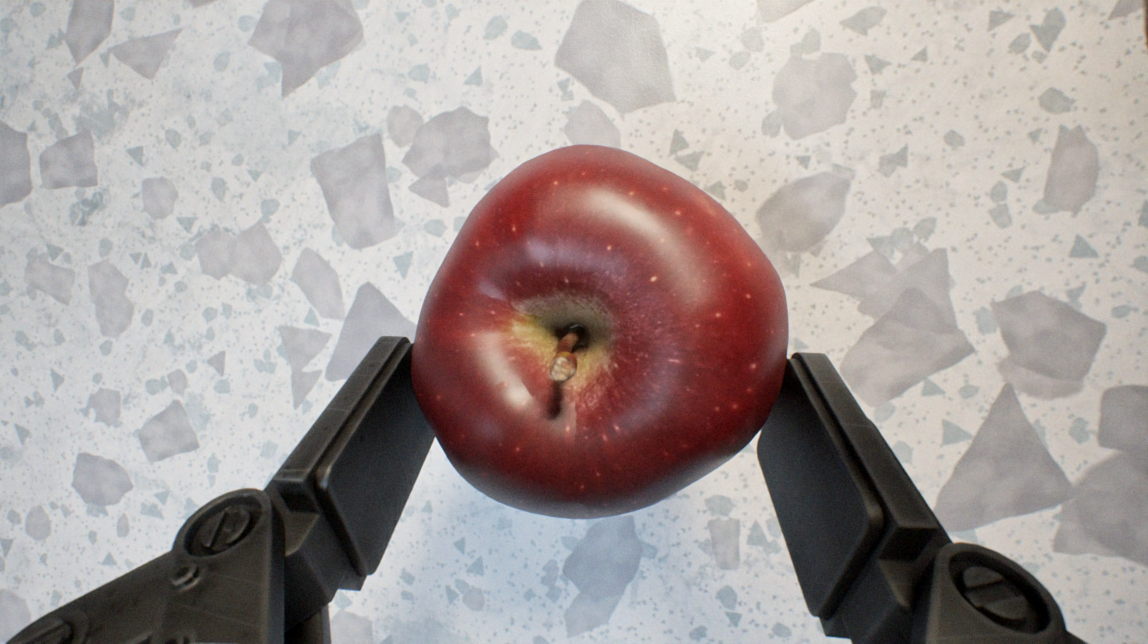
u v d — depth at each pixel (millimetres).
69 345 199
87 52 193
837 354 146
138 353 193
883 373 144
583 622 163
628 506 78
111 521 198
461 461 78
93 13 191
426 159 168
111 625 58
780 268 149
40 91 197
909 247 142
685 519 156
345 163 174
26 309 202
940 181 140
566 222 72
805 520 80
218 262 185
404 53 168
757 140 149
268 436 183
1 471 208
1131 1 130
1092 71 133
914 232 142
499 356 78
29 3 197
